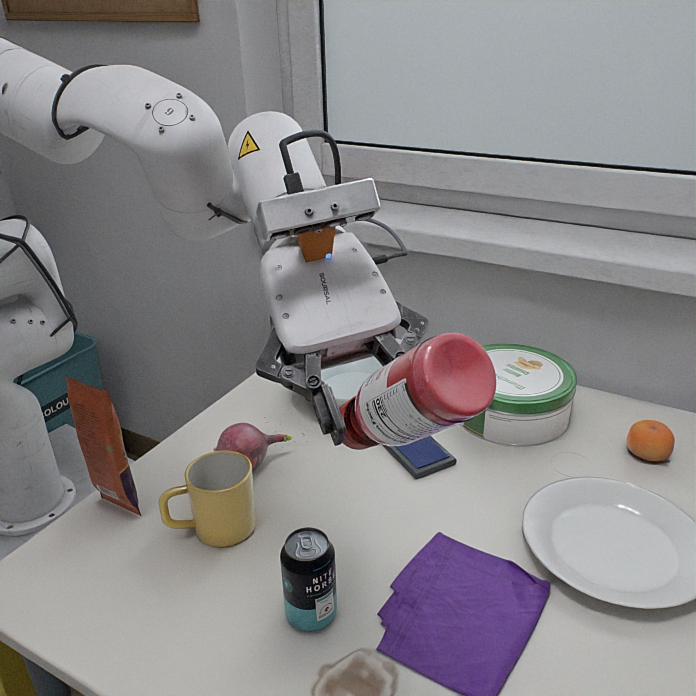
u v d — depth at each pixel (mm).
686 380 1182
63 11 1534
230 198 599
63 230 1896
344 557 805
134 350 1969
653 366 1201
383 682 658
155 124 525
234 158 599
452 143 1351
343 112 1445
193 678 668
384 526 850
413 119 1371
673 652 684
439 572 769
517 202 1332
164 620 730
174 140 523
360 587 764
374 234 1332
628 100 1161
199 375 1865
